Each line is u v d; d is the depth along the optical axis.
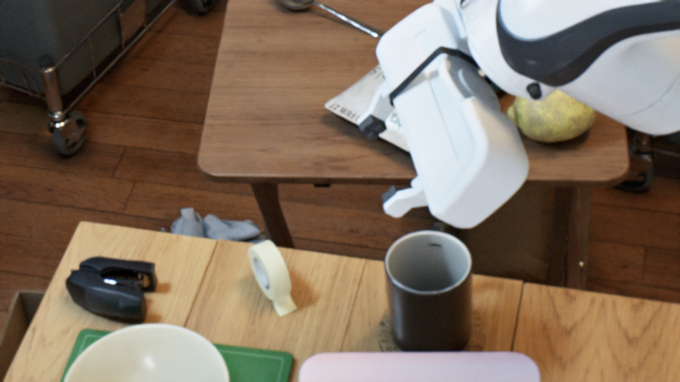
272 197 1.920
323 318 1.517
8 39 2.771
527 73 1.060
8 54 2.800
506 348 1.460
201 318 1.537
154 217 2.704
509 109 1.779
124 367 1.449
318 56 1.957
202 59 3.032
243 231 2.545
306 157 1.814
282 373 1.463
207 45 3.064
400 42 1.309
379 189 2.689
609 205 2.590
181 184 2.761
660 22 0.990
